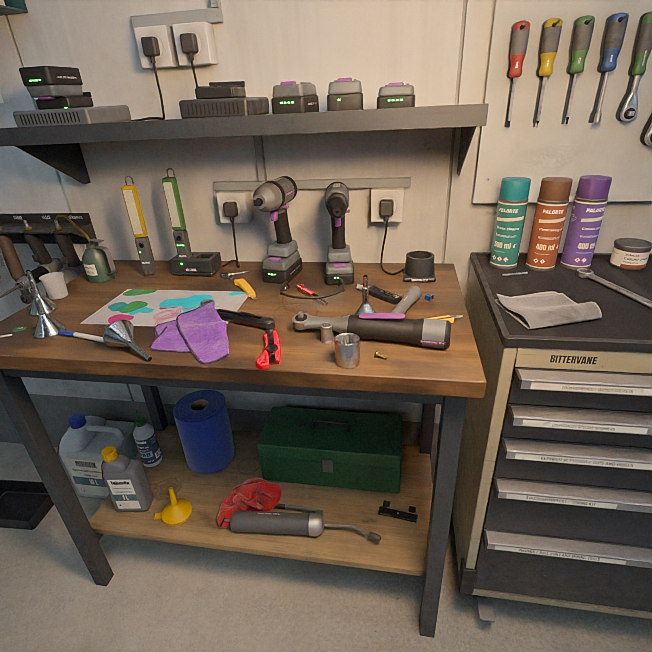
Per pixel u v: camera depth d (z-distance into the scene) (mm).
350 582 1327
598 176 966
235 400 1609
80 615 1281
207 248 1326
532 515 961
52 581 1378
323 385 776
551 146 1014
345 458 1304
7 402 1008
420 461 1454
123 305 1064
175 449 1563
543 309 820
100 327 966
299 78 1061
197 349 850
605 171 1020
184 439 1396
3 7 1024
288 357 815
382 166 1126
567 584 1052
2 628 1260
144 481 1308
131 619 1264
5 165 1307
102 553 1327
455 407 799
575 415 799
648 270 1017
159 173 1237
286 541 1218
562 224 994
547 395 807
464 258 1207
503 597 1116
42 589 1356
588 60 925
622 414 795
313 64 1041
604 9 881
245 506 1291
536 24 911
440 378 731
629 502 859
